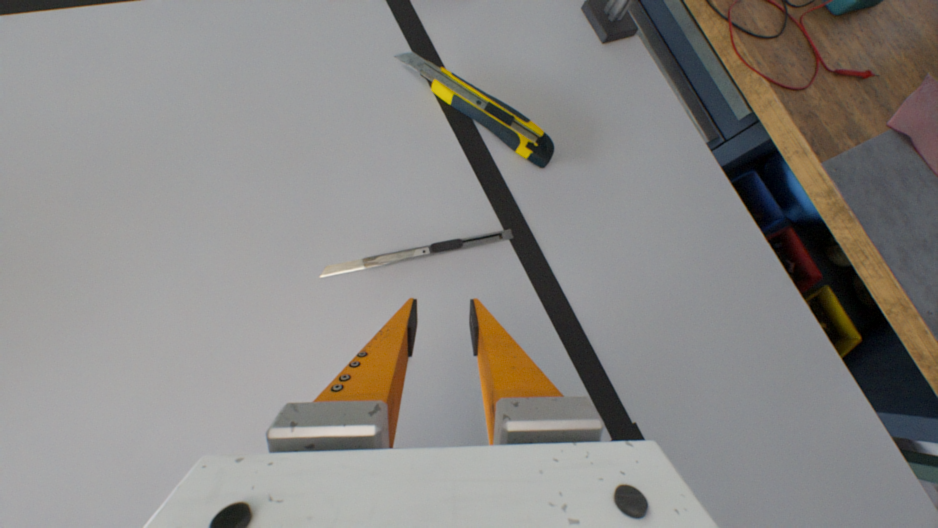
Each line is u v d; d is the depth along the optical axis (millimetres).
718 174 439
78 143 275
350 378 108
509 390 105
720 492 331
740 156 702
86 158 273
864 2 685
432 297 311
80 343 243
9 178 258
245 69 323
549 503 66
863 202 556
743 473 342
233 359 263
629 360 343
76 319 246
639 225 389
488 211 347
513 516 63
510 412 90
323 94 336
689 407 346
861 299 962
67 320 245
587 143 401
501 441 88
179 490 66
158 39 311
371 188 324
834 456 373
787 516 341
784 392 378
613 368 337
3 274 243
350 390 102
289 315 280
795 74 603
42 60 284
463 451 77
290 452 75
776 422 366
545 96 403
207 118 304
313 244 298
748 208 928
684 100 719
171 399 248
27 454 223
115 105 288
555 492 68
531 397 96
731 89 636
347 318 290
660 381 345
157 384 248
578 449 79
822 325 872
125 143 283
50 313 244
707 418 348
